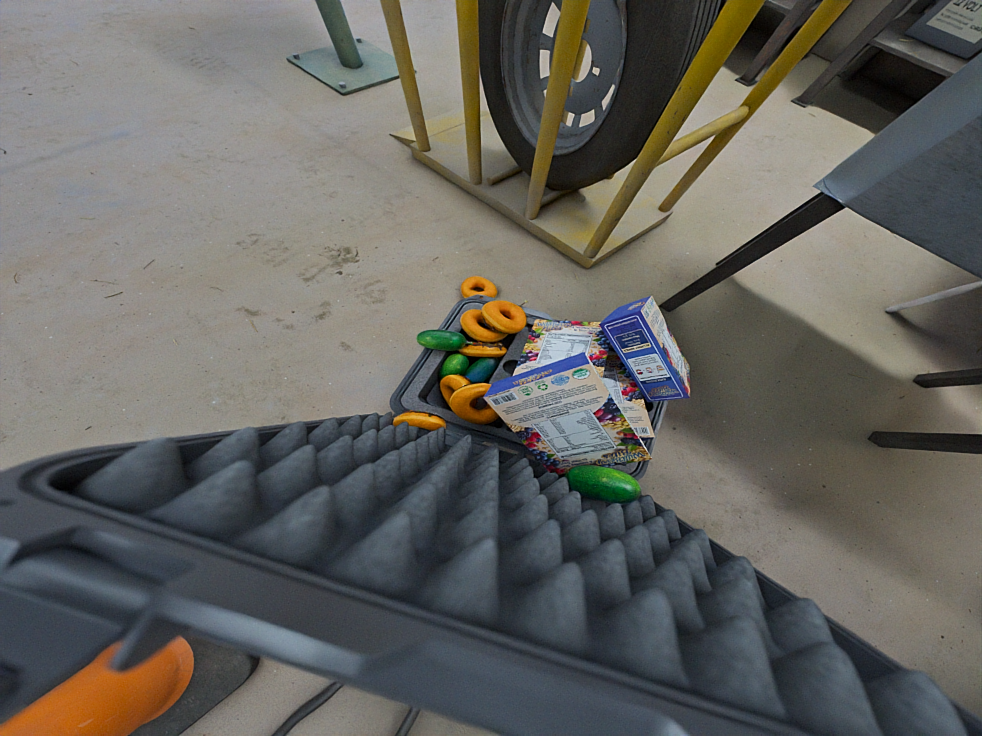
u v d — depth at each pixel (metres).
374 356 0.633
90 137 0.785
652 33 0.410
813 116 1.082
